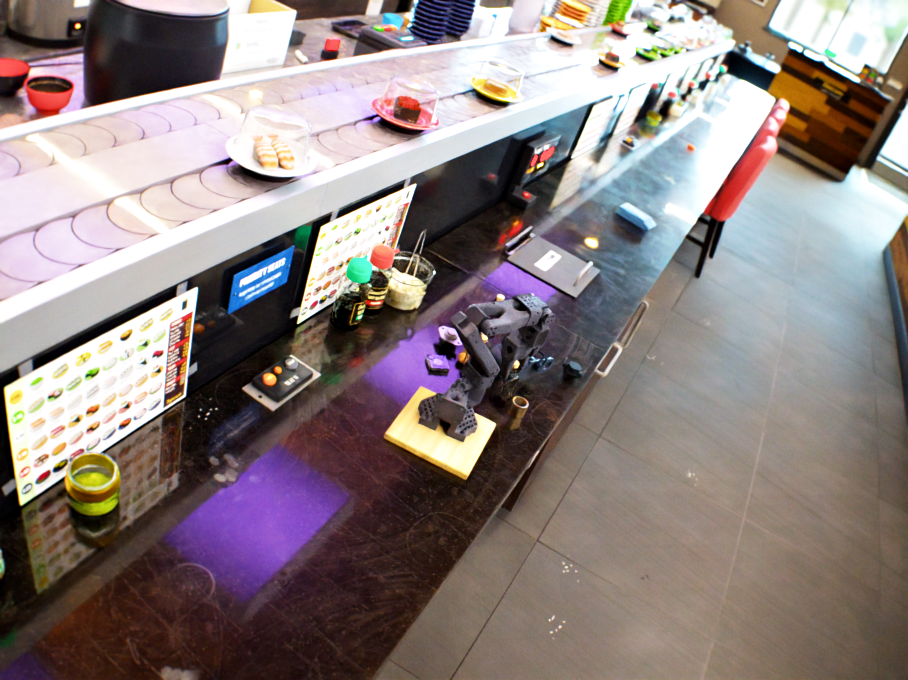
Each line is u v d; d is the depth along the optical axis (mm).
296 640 857
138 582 825
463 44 2251
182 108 1213
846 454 3153
